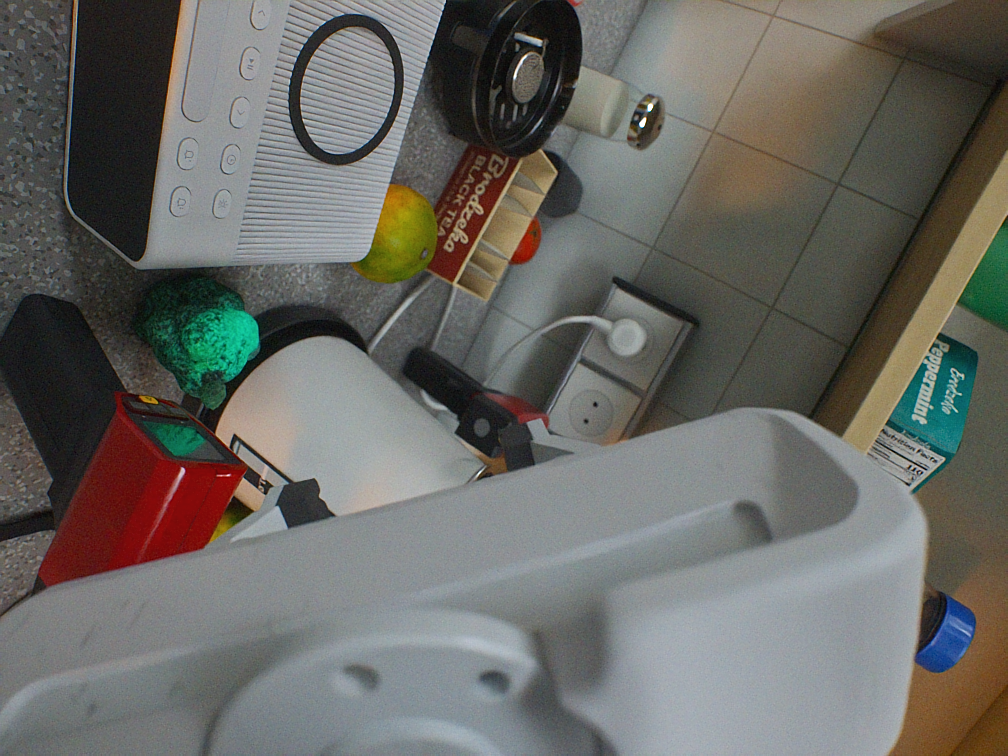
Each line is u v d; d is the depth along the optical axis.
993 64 0.511
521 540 0.113
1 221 0.258
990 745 0.492
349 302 0.511
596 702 0.074
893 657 0.083
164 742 0.080
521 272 0.725
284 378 0.405
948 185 0.530
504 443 0.176
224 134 0.239
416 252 0.445
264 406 0.396
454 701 0.081
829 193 0.584
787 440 0.120
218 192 0.252
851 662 0.080
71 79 0.248
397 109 0.314
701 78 0.638
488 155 0.522
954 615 0.431
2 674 0.103
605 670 0.073
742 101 0.620
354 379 0.417
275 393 0.399
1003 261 0.412
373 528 0.128
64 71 0.249
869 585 0.075
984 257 0.418
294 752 0.080
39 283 0.286
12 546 0.344
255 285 0.413
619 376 0.625
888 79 0.559
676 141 0.650
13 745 0.089
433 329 0.654
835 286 0.583
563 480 0.130
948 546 0.541
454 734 0.081
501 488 0.132
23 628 0.116
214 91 0.226
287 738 0.079
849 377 0.514
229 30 0.217
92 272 0.307
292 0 0.232
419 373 0.621
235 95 0.234
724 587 0.075
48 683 0.100
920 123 0.548
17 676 0.101
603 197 0.684
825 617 0.076
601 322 0.602
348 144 0.300
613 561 0.105
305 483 0.179
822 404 0.594
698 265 0.640
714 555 0.100
